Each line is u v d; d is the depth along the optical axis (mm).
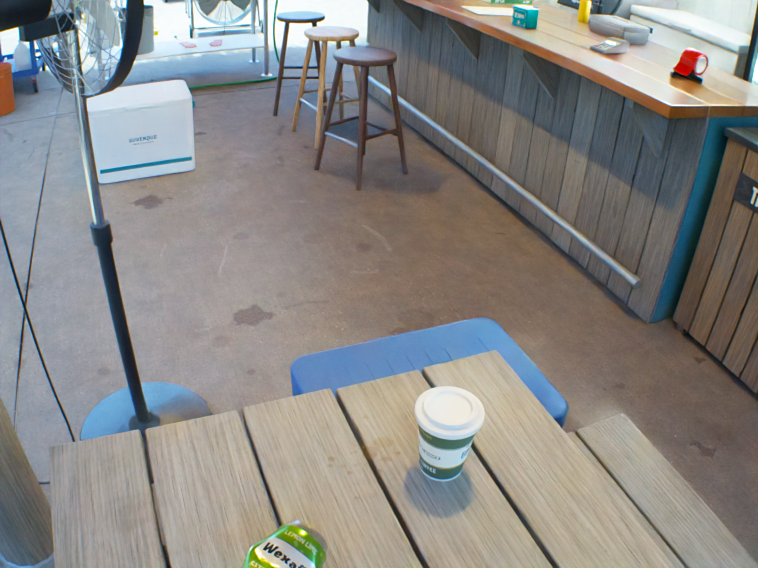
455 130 3635
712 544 1068
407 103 3897
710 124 1979
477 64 3280
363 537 756
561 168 2788
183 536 738
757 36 3380
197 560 711
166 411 1886
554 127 2776
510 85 3031
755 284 1977
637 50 2518
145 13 4561
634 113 2055
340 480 830
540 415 947
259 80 4931
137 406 1772
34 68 4659
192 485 806
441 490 823
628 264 2488
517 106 3014
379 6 4290
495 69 3123
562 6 5029
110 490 785
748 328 2033
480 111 3341
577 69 2202
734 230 2030
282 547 674
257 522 765
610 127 2433
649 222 2333
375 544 748
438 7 3055
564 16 3098
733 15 4230
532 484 834
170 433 881
